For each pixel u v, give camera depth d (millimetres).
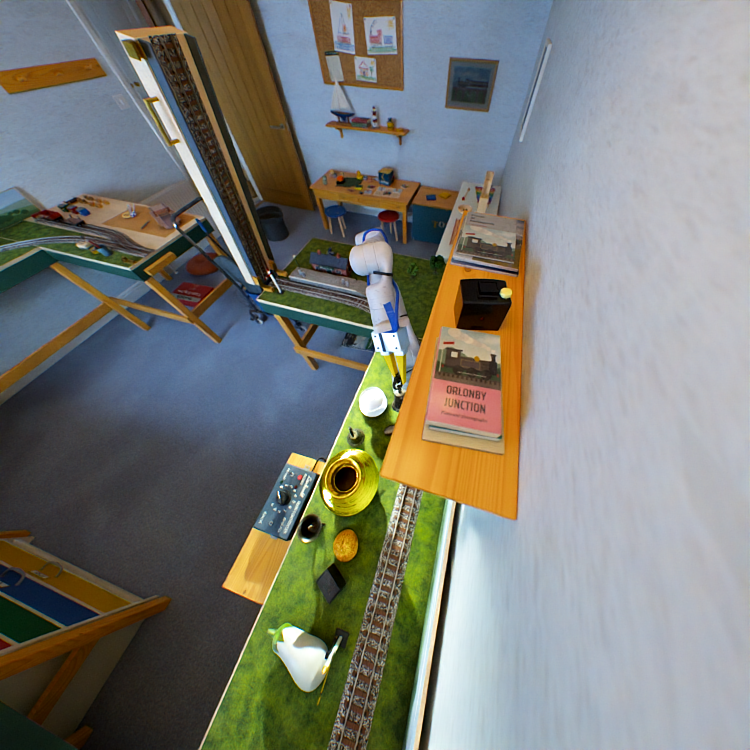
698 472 132
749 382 120
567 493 237
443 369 396
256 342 2179
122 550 1366
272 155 3008
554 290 396
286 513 807
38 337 1922
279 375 1997
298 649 584
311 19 2110
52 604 1007
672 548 135
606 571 173
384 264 567
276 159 3033
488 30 1909
